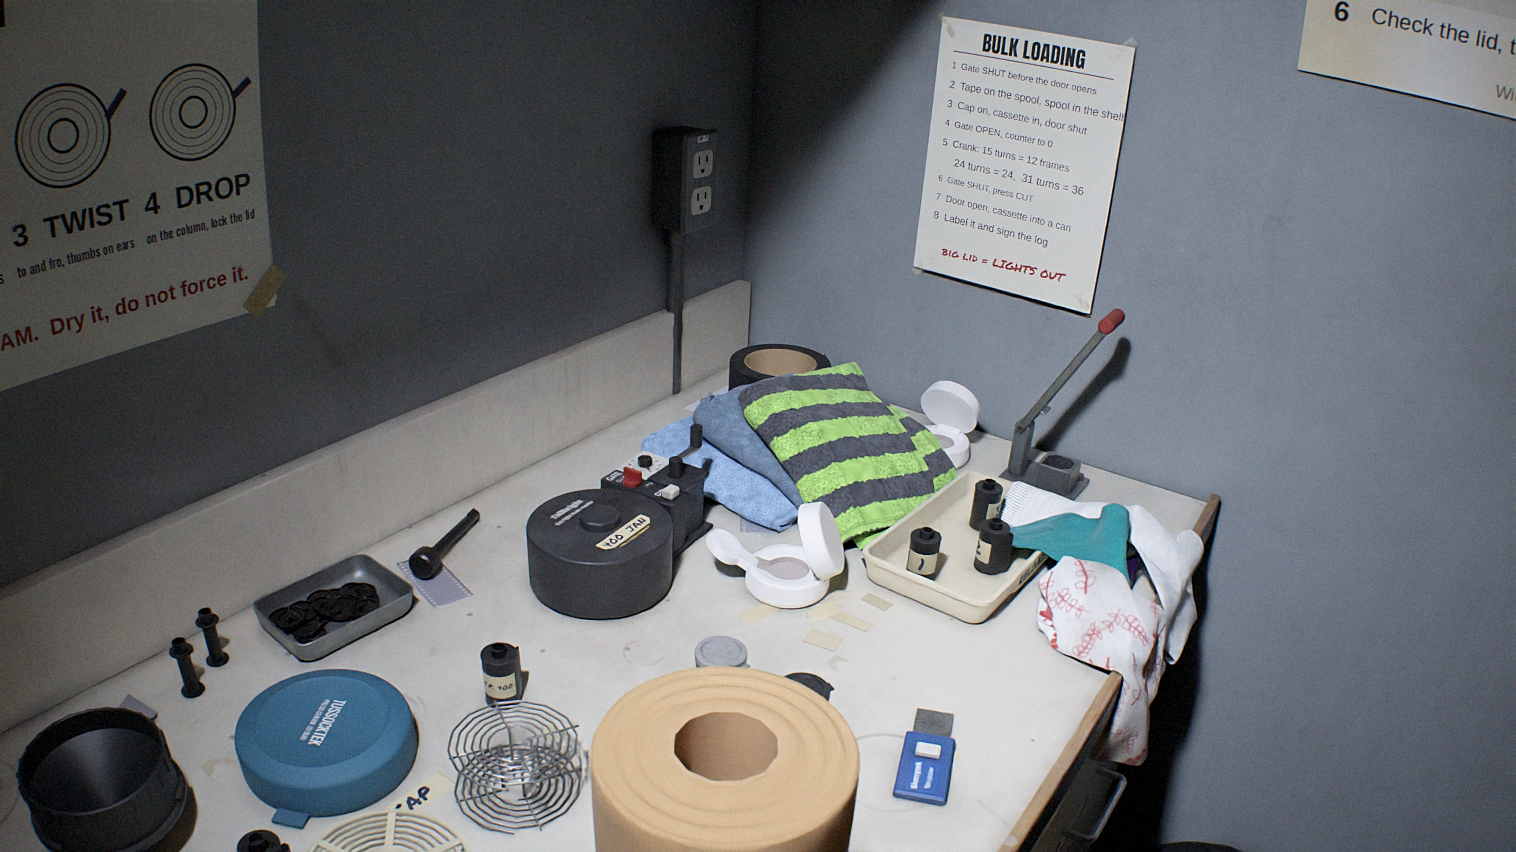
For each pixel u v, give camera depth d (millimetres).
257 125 690
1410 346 868
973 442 1122
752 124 1202
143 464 683
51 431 614
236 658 715
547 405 1017
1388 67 800
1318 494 961
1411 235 839
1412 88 794
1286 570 1002
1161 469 1052
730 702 428
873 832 614
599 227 1037
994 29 993
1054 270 1041
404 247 840
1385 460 912
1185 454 1032
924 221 1106
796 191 1198
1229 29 876
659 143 1061
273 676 702
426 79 807
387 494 871
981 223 1070
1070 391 1085
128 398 661
